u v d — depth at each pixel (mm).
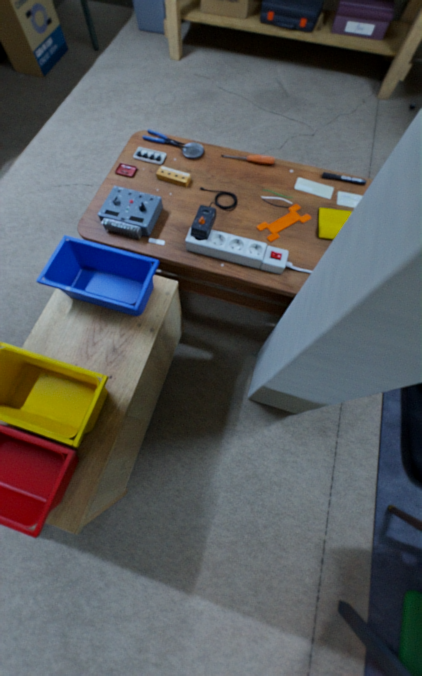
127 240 803
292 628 832
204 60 1932
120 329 755
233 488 967
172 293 797
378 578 874
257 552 900
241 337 1175
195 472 984
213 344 1162
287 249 797
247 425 1045
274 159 902
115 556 893
